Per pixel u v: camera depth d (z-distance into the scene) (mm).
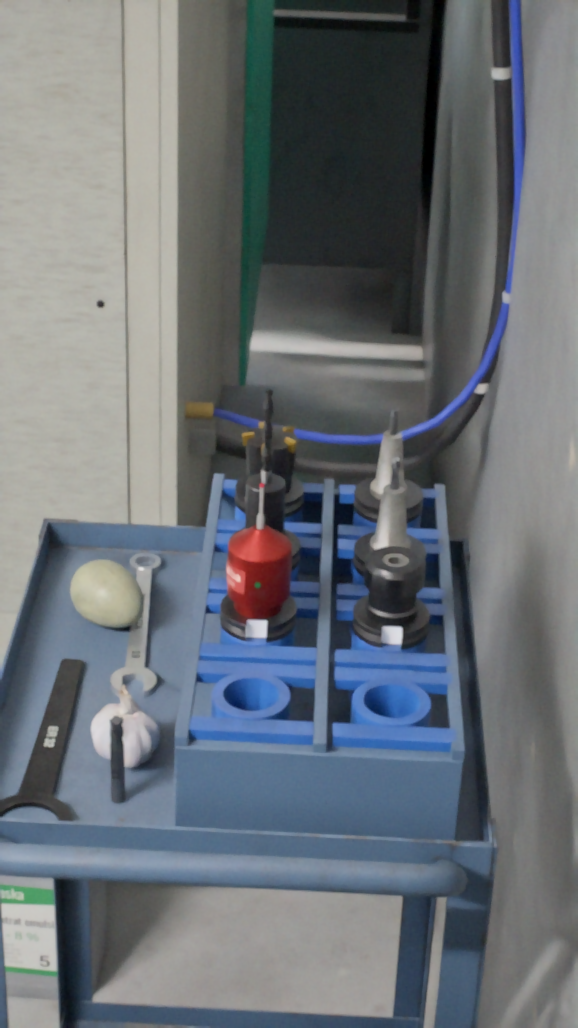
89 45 1960
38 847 1285
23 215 2061
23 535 2275
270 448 1526
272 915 2525
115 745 1423
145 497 2245
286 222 4106
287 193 4071
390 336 4220
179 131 2030
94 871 1278
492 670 2223
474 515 2579
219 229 2849
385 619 1467
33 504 2252
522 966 1792
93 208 2053
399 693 1431
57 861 1278
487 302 2532
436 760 1368
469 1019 1469
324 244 4129
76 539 1786
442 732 1381
